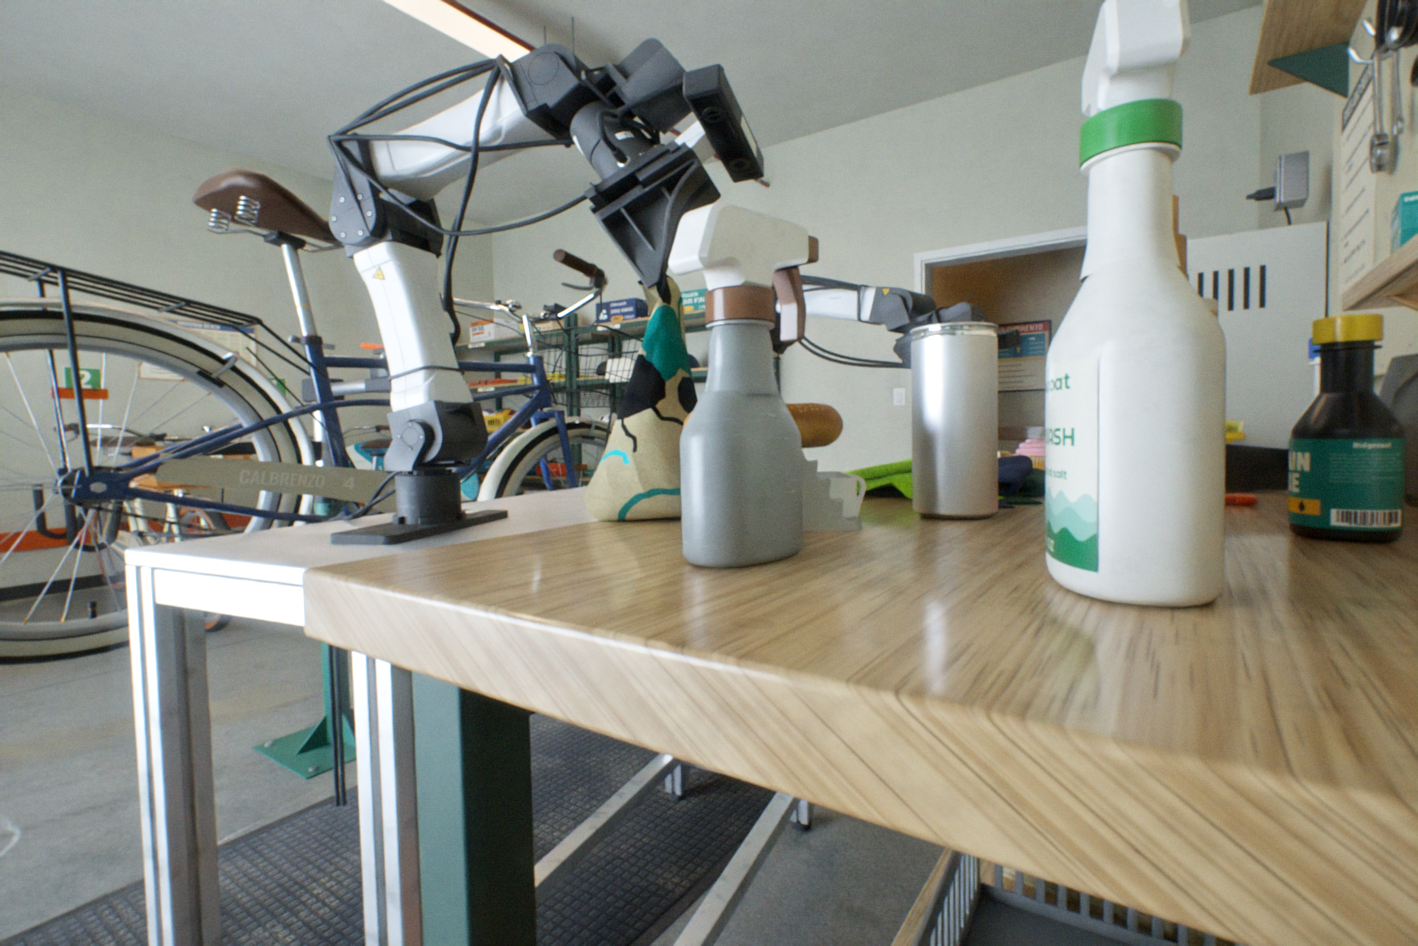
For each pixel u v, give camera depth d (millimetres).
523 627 231
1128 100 250
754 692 179
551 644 224
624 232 565
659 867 1270
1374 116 987
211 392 1240
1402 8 717
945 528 420
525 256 5719
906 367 922
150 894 611
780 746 176
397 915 478
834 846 1333
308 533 681
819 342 4227
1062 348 250
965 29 3111
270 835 1391
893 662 180
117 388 3866
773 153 4344
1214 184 3081
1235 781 122
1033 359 5042
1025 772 142
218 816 1471
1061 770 138
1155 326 223
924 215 3823
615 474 478
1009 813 144
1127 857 132
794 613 230
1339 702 150
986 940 873
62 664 2490
